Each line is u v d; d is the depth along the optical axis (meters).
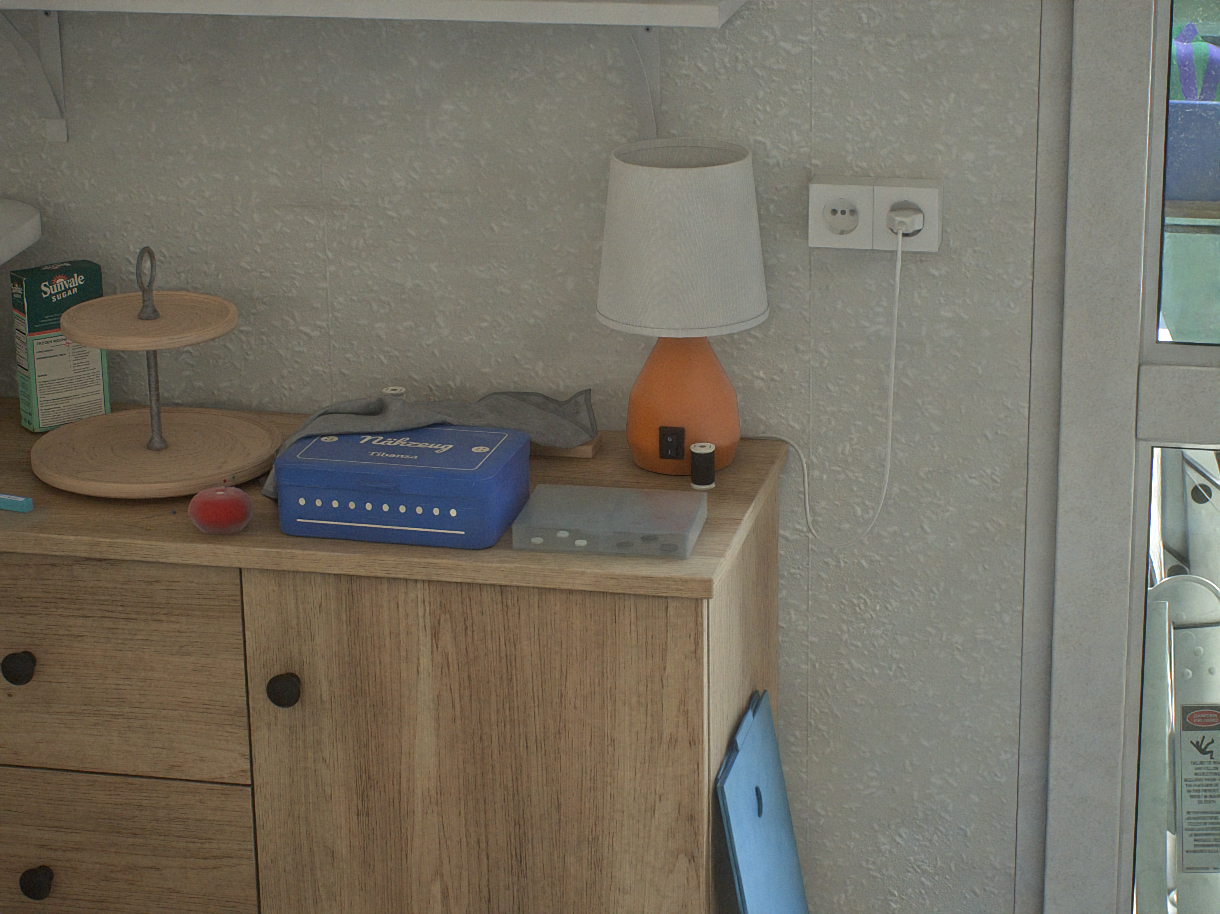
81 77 3.287
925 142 3.105
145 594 2.981
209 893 3.073
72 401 3.278
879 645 3.290
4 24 3.156
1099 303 3.097
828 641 3.302
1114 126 3.037
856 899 3.392
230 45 3.238
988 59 3.064
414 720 2.959
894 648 3.287
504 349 3.278
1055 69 3.052
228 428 3.217
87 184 3.325
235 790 3.028
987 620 3.254
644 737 2.910
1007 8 3.044
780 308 3.195
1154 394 3.115
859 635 3.292
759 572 3.145
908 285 3.156
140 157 3.301
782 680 3.328
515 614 2.899
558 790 2.949
